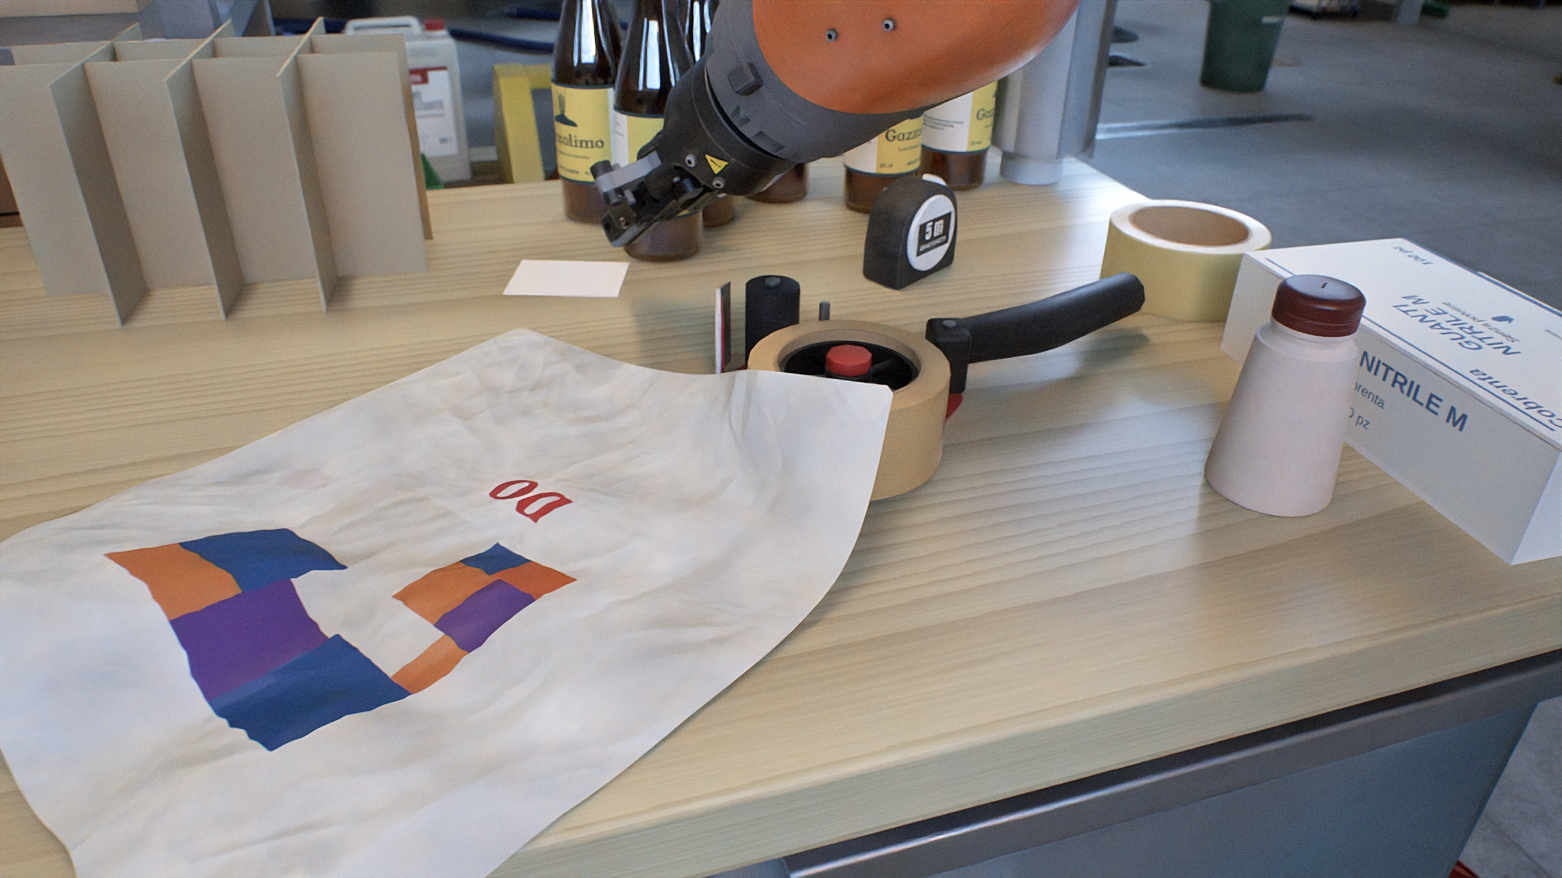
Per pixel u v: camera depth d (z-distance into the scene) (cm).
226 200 73.1
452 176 312.6
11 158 69.0
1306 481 52.8
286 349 67.5
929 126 93.1
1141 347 69.7
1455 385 52.6
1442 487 54.0
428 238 83.4
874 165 87.2
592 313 72.6
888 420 51.4
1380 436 57.6
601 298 74.7
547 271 78.3
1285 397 51.4
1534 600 48.7
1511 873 136.2
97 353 66.6
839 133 52.4
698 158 58.3
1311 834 57.9
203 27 84.0
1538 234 335.3
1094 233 87.1
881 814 41.4
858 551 50.9
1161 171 381.5
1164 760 46.7
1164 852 54.1
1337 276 63.4
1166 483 56.2
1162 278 72.4
